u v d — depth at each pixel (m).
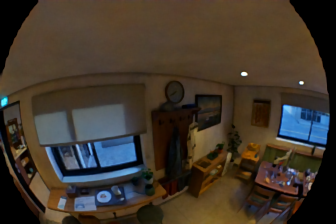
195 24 0.255
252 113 1.798
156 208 0.863
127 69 0.820
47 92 0.517
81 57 0.388
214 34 0.299
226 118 2.087
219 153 1.796
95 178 0.858
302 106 0.593
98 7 0.129
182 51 0.506
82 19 0.145
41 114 0.458
